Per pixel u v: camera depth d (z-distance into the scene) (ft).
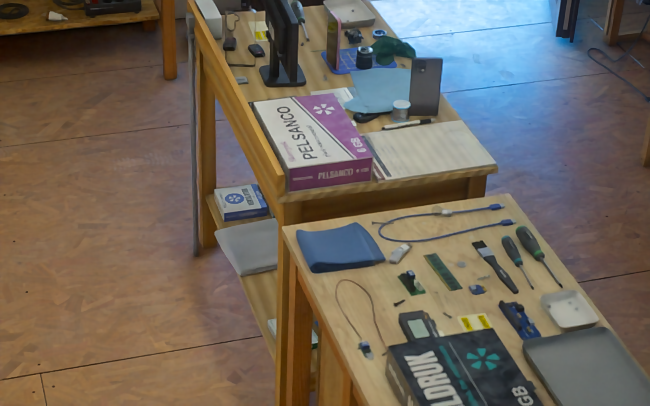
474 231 9.565
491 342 8.145
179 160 14.672
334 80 11.140
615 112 15.954
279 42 10.631
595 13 18.289
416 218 9.678
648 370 11.961
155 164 14.583
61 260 13.031
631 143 15.349
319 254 9.107
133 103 15.705
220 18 11.582
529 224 9.667
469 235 9.520
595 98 16.231
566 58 17.108
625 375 8.278
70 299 12.518
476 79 16.532
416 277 9.072
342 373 9.386
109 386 11.515
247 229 12.361
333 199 9.878
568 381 8.211
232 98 10.621
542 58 17.083
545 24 17.936
